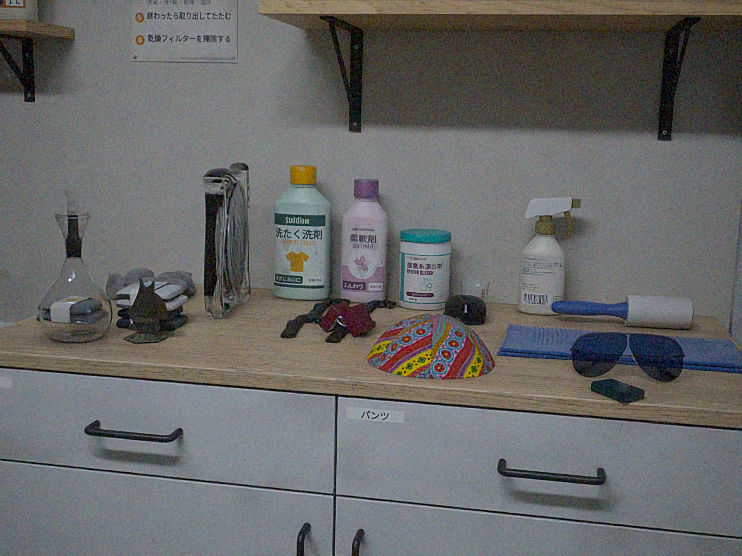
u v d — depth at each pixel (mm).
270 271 1742
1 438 1283
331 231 1705
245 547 1236
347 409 1172
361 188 1596
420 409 1153
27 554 1308
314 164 1689
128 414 1237
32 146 1795
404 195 1666
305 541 1217
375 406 1164
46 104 1774
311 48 1653
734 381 1194
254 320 1475
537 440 1130
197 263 1769
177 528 1252
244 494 1223
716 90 1530
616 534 1131
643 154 1571
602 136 1579
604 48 1554
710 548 1110
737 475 1089
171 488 1243
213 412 1211
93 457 1259
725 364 1240
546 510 1143
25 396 1264
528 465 1138
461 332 1215
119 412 1239
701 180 1560
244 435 1208
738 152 1540
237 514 1230
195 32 1688
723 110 1534
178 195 1752
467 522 1167
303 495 1206
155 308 1324
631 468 1113
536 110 1594
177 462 1234
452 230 1659
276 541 1225
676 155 1561
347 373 1188
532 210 1551
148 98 1731
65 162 1787
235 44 1677
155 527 1258
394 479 1176
